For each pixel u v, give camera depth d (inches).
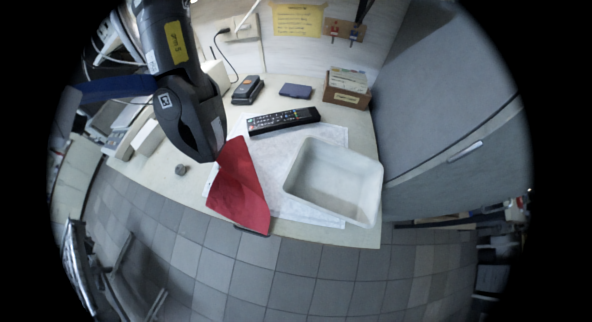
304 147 10.33
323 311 27.42
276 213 9.48
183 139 5.23
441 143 5.25
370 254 33.94
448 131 4.66
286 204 9.74
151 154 11.99
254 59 16.12
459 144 3.98
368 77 15.18
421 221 28.02
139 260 29.58
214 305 27.18
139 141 10.27
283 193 7.85
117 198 39.40
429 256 31.08
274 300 29.14
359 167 10.08
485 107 2.00
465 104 3.18
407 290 27.26
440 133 5.30
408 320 21.76
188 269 31.30
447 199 9.54
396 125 10.26
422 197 10.80
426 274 28.41
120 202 38.70
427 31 3.91
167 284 27.88
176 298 26.22
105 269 19.01
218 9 8.31
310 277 32.10
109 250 27.70
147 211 38.21
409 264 31.11
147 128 11.06
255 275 32.18
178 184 10.43
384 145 12.27
